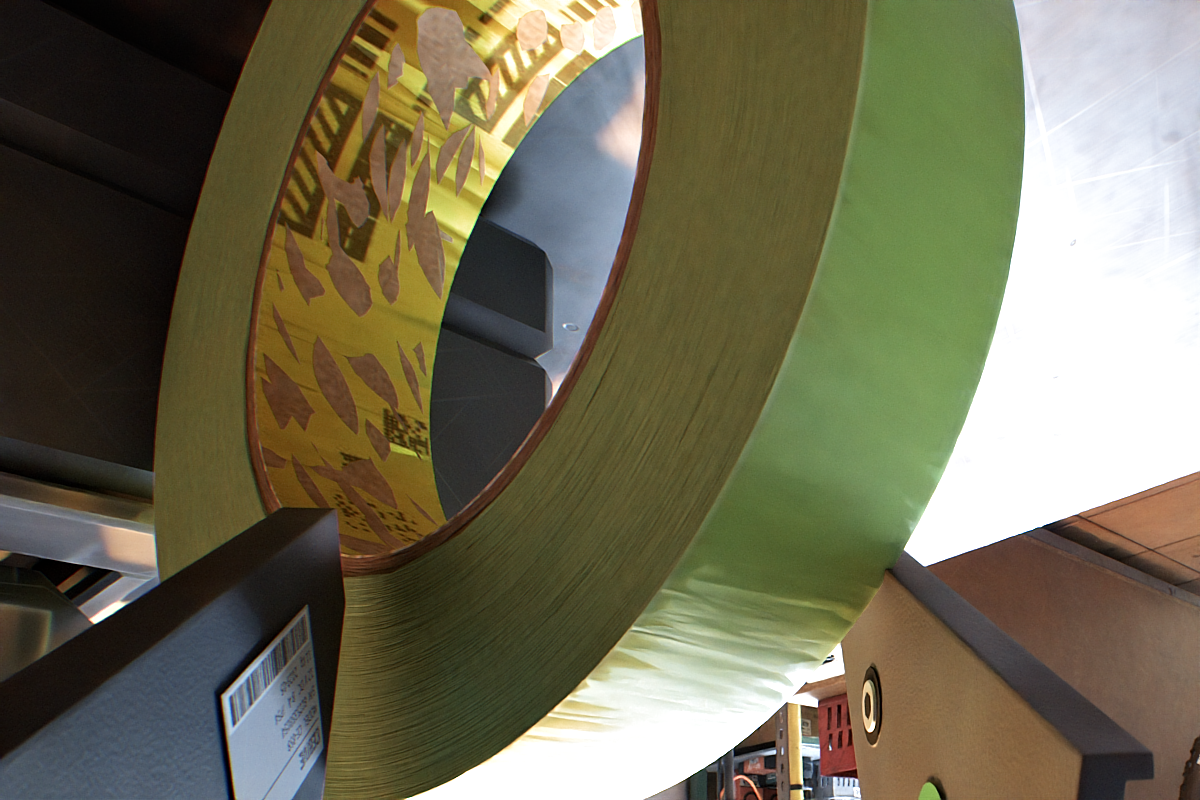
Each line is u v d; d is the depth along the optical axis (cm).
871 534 10.3
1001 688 7.5
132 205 16.7
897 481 10.1
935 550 42.2
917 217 9.3
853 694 12.2
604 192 21.8
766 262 9.0
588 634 9.6
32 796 5.4
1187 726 300.0
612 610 9.5
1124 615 284.8
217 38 18.1
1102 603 276.8
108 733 6.2
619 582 9.5
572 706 9.8
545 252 22.2
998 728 7.6
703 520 8.9
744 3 9.7
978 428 32.5
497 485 10.9
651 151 10.2
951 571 228.1
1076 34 18.8
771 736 438.8
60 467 15.5
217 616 7.9
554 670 9.8
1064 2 18.2
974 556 236.0
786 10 9.3
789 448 9.1
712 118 9.7
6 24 16.0
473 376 20.3
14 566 20.6
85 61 16.7
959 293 9.9
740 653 10.3
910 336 9.6
